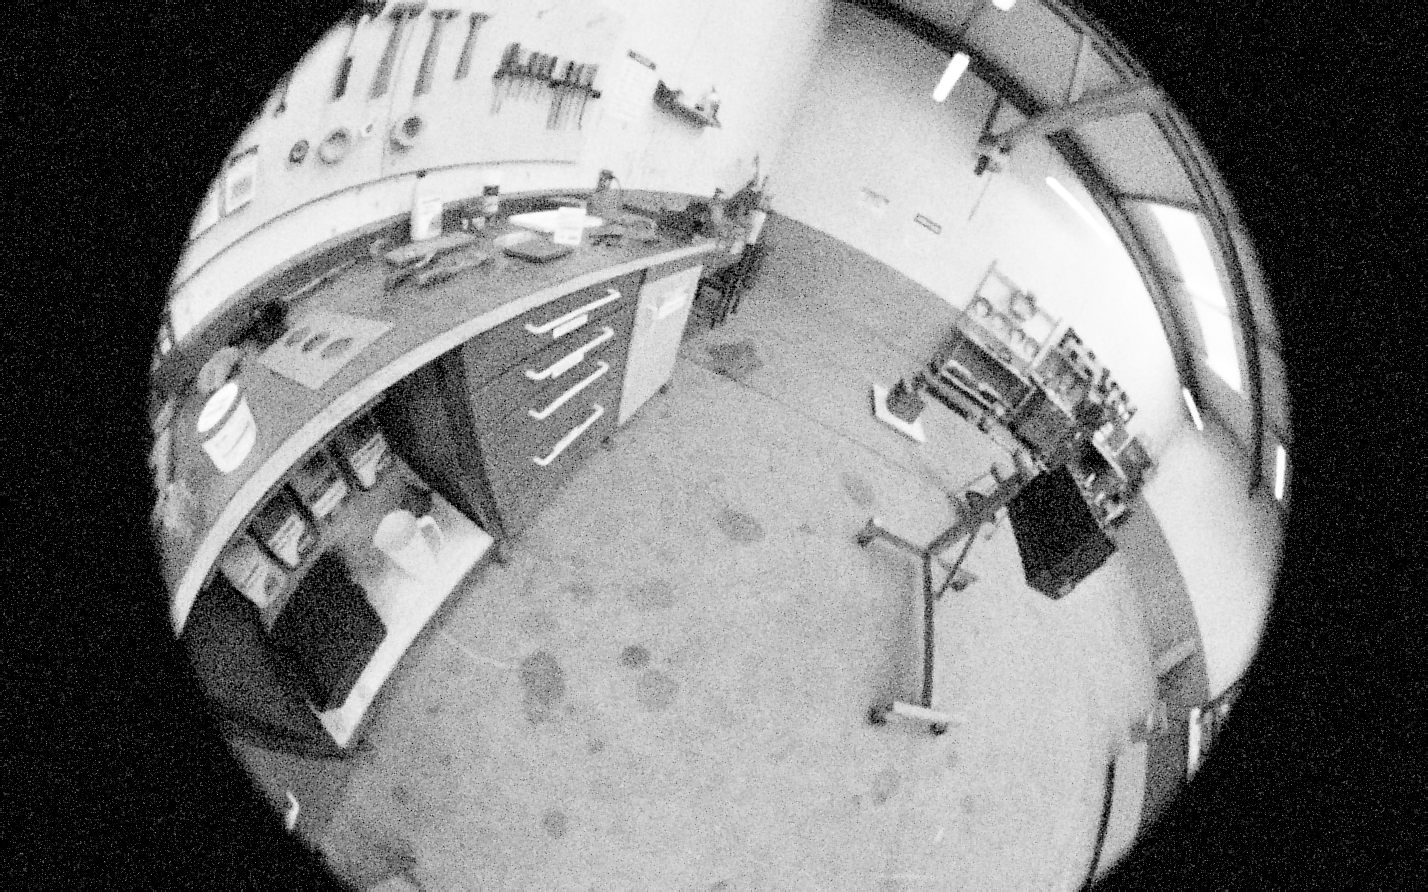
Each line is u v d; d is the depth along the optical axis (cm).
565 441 102.8
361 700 40.7
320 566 50.8
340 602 53.8
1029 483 93.5
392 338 38.3
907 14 136.0
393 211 58.1
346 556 63.6
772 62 185.5
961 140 248.3
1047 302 319.9
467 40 29.8
